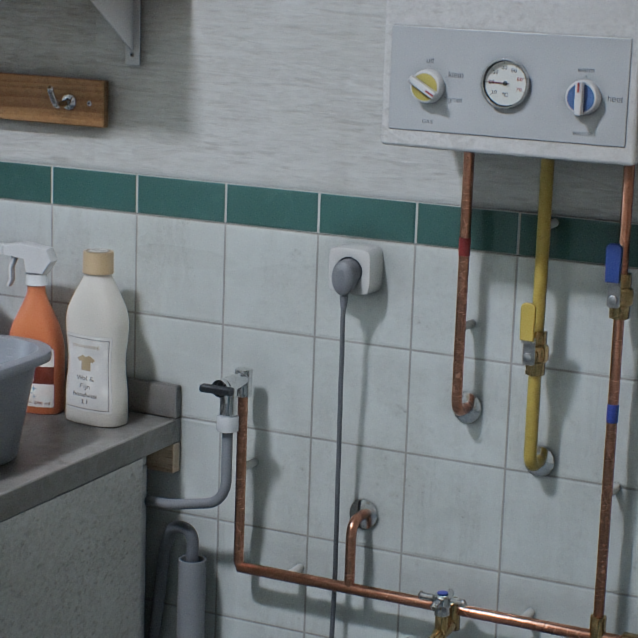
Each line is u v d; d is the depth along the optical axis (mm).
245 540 2792
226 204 2710
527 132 2259
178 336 2783
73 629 2594
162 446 2762
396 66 2319
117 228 2797
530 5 2233
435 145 2316
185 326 2774
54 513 2514
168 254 2766
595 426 2521
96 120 2762
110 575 2669
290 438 2729
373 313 2637
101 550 2638
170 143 2742
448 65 2289
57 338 2772
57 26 2792
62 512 2532
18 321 2773
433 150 2564
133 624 2747
